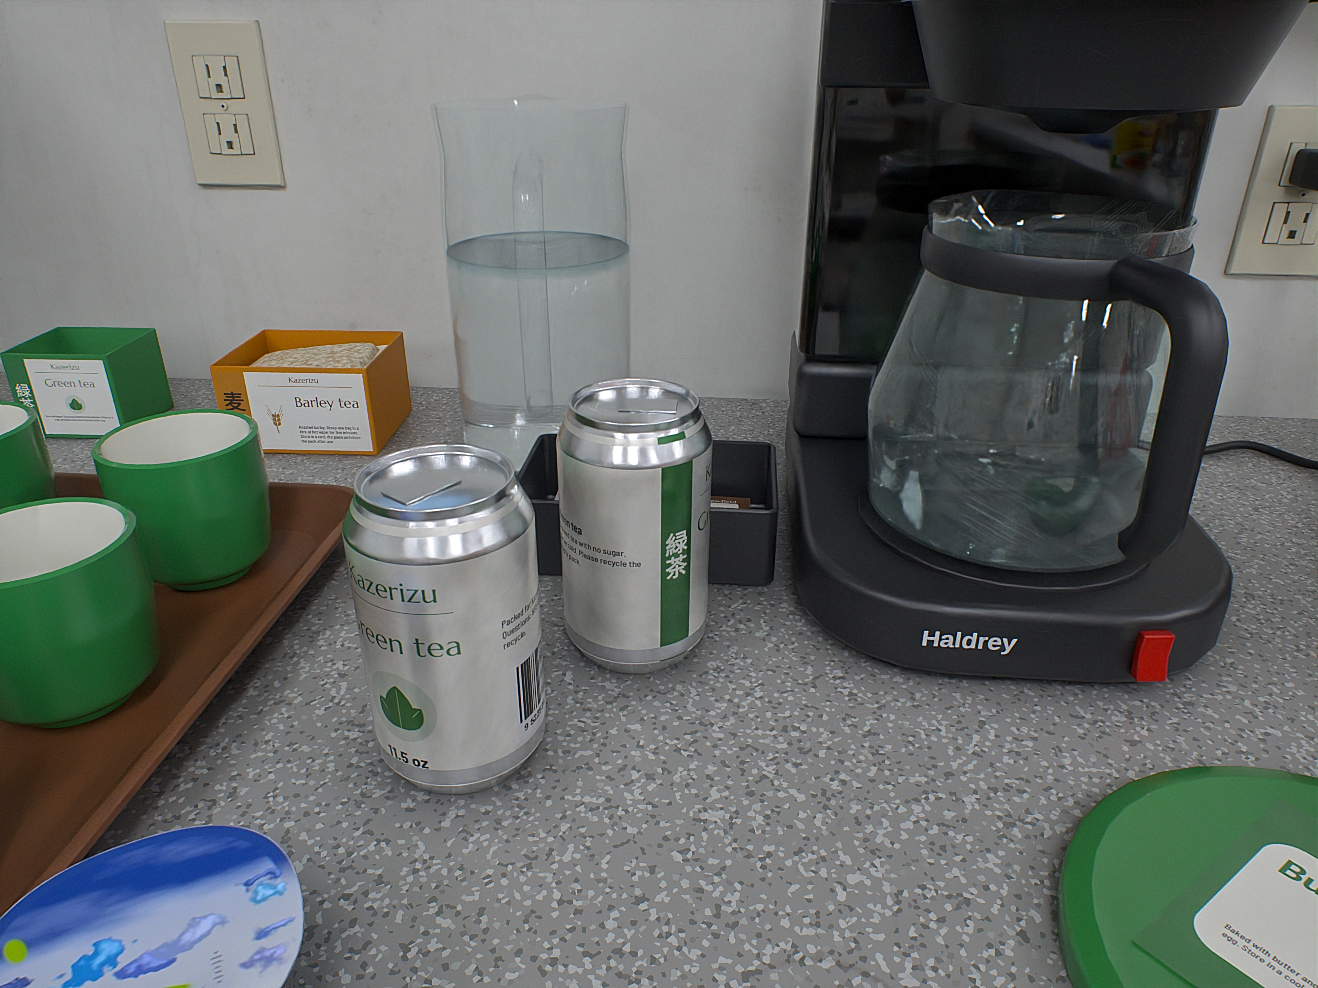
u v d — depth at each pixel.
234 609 0.460
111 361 0.639
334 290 0.748
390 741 0.341
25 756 0.366
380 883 0.316
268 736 0.382
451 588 0.305
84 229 0.746
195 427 0.494
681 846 0.331
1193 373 0.320
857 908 0.307
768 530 0.470
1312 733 0.385
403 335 0.760
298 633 0.447
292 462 0.625
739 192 0.686
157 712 0.390
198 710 0.365
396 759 0.343
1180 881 0.304
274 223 0.729
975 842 0.333
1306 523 0.551
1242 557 0.515
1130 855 0.314
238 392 0.619
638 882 0.316
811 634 0.448
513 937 0.297
